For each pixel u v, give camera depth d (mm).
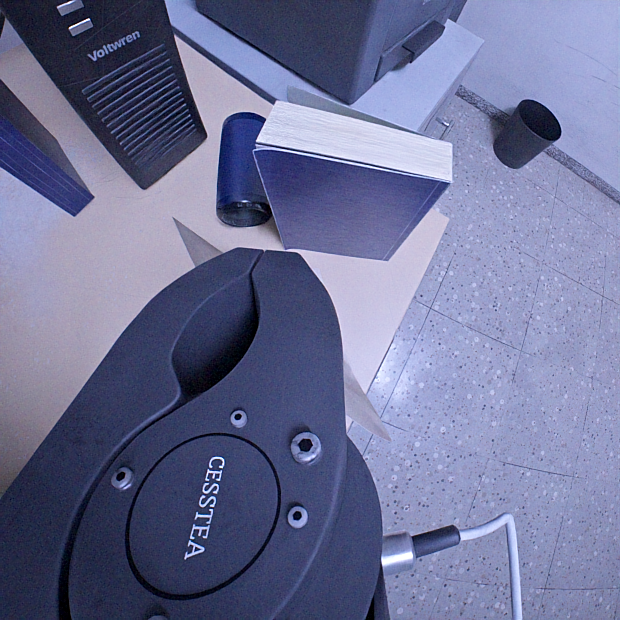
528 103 1461
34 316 120
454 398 824
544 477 733
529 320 1092
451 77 558
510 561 51
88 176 197
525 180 1527
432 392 813
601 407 960
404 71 514
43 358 111
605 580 521
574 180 1698
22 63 196
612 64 1230
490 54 1442
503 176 1479
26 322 114
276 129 142
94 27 112
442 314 984
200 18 393
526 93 1516
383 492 580
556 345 1067
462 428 771
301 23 335
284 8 327
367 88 427
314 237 243
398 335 885
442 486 638
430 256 325
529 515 637
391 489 592
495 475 701
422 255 322
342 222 215
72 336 131
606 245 1507
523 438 805
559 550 574
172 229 221
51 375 108
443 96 535
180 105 218
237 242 246
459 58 607
